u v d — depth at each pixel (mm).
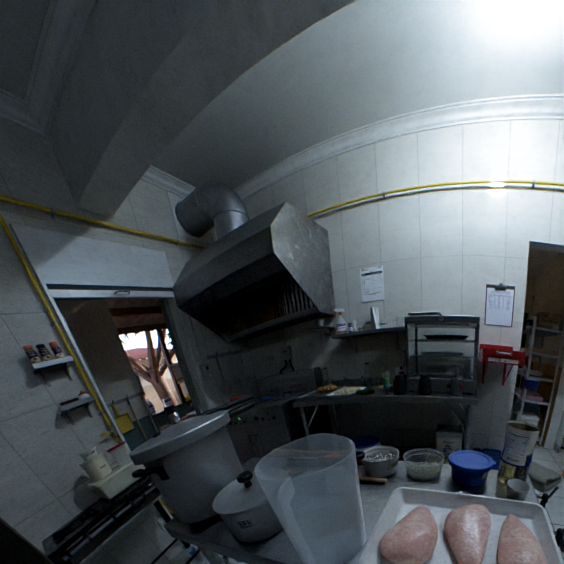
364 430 2336
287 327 1704
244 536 391
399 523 391
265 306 1387
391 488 530
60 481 649
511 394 1761
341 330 1573
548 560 334
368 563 338
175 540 1520
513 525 380
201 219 733
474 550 342
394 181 781
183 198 619
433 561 359
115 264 524
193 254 919
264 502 372
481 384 1776
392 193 846
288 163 665
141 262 640
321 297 1337
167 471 341
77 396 641
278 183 783
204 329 1335
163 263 761
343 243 1149
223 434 430
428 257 1165
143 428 1728
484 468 486
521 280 1134
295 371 1879
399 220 988
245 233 732
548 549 346
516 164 579
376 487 536
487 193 754
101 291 534
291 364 1942
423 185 768
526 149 501
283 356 1876
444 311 1440
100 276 490
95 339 957
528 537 344
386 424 2240
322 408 2121
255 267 1094
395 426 2235
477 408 1927
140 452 286
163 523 1413
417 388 1522
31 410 441
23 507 476
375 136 556
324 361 1905
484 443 2131
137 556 1212
